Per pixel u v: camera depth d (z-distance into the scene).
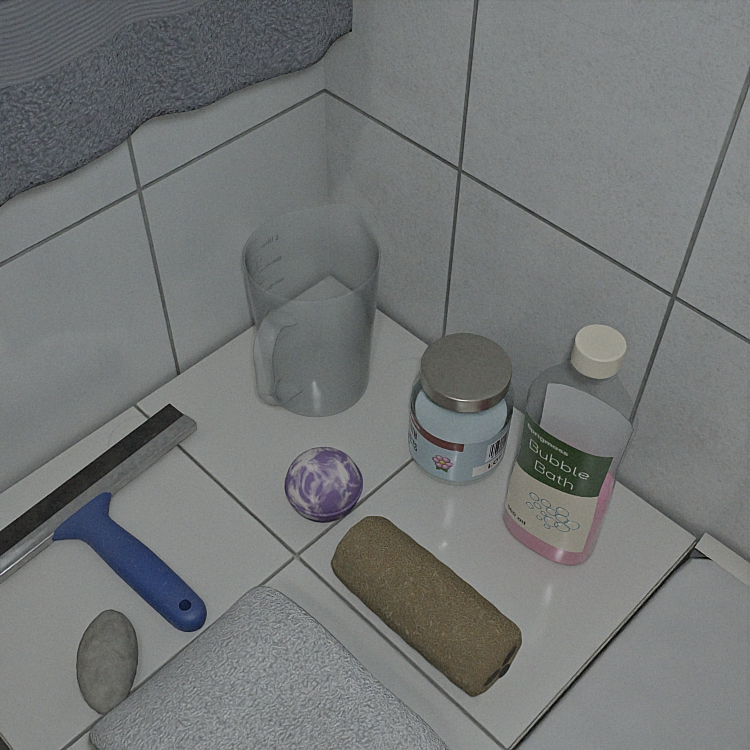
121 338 0.828
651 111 0.608
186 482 0.825
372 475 0.832
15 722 0.689
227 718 0.587
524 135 0.698
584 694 0.707
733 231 0.612
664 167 0.624
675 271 0.665
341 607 0.751
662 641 0.735
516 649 0.688
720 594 0.762
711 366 0.689
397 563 0.709
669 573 0.783
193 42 0.523
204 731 0.581
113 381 0.851
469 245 0.813
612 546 0.789
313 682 0.603
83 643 0.703
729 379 0.683
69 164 0.506
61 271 0.737
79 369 0.811
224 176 0.809
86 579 0.764
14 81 0.458
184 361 0.909
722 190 0.602
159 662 0.720
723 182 0.598
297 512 0.806
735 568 0.774
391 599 0.701
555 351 0.807
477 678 0.667
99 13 0.471
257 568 0.772
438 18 0.697
